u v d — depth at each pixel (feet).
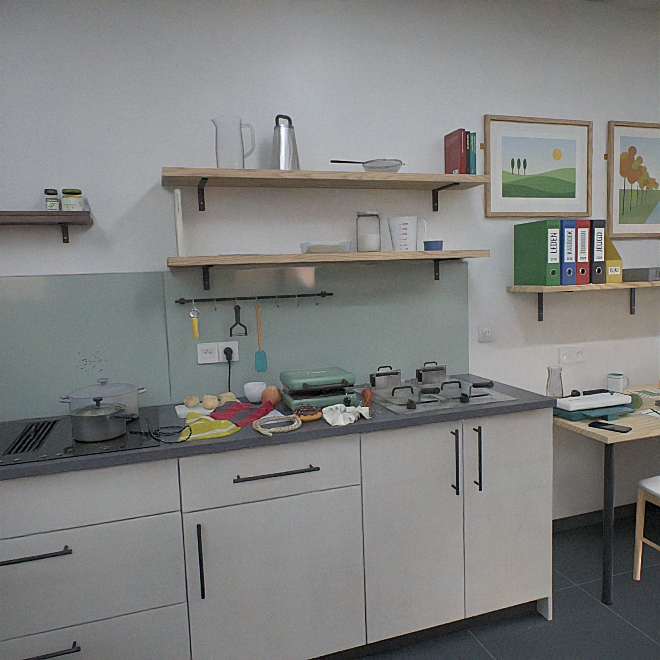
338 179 7.079
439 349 8.547
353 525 6.186
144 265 7.106
